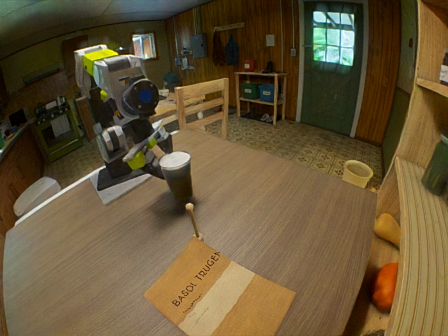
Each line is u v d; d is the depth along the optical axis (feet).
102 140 1.512
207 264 0.979
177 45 12.793
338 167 6.020
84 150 9.103
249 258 1.028
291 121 9.965
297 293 0.804
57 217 1.327
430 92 1.016
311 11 6.116
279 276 0.907
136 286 0.880
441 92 0.586
